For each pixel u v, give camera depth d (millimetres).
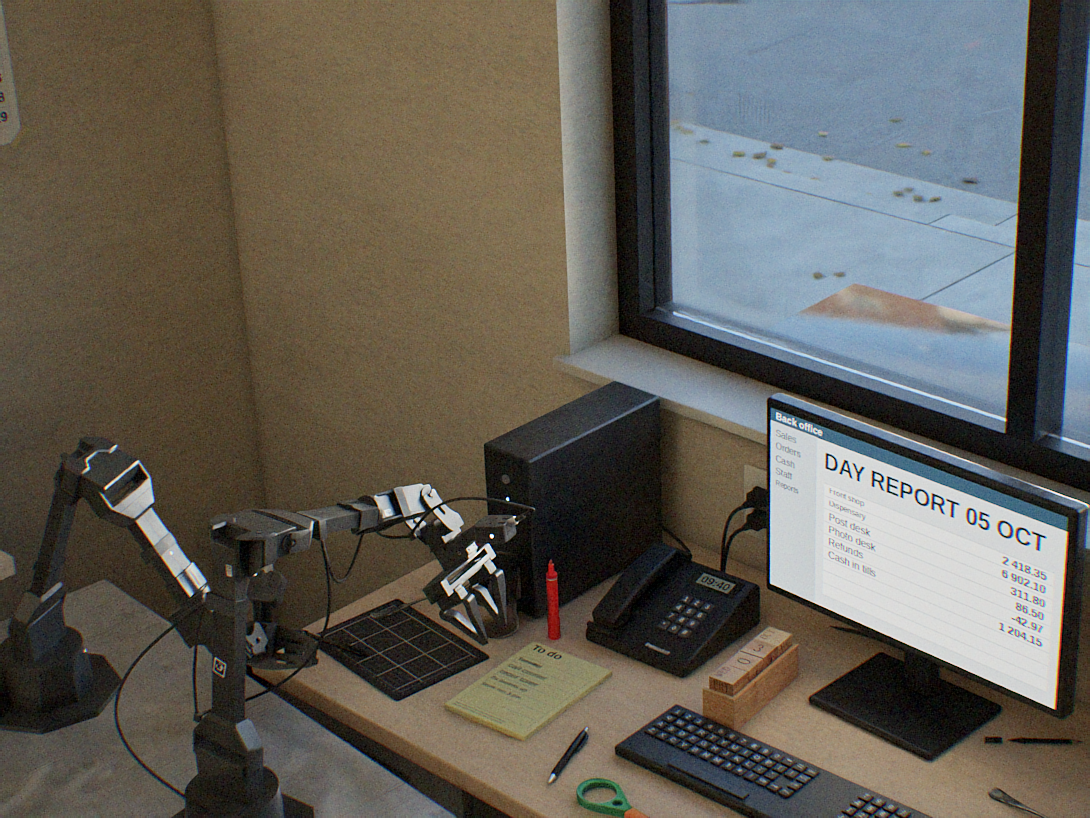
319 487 4276
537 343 3656
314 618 4454
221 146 4093
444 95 3609
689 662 3171
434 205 3725
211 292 4174
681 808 2882
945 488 2877
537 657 3224
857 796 2863
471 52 3525
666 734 3007
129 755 3020
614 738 3038
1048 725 3023
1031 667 2870
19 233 3817
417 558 4120
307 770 2969
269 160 4022
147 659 3251
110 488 2922
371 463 4121
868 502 2991
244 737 2734
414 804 2887
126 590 4225
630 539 3450
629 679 3175
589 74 3448
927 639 2994
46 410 3966
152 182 3998
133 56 3890
